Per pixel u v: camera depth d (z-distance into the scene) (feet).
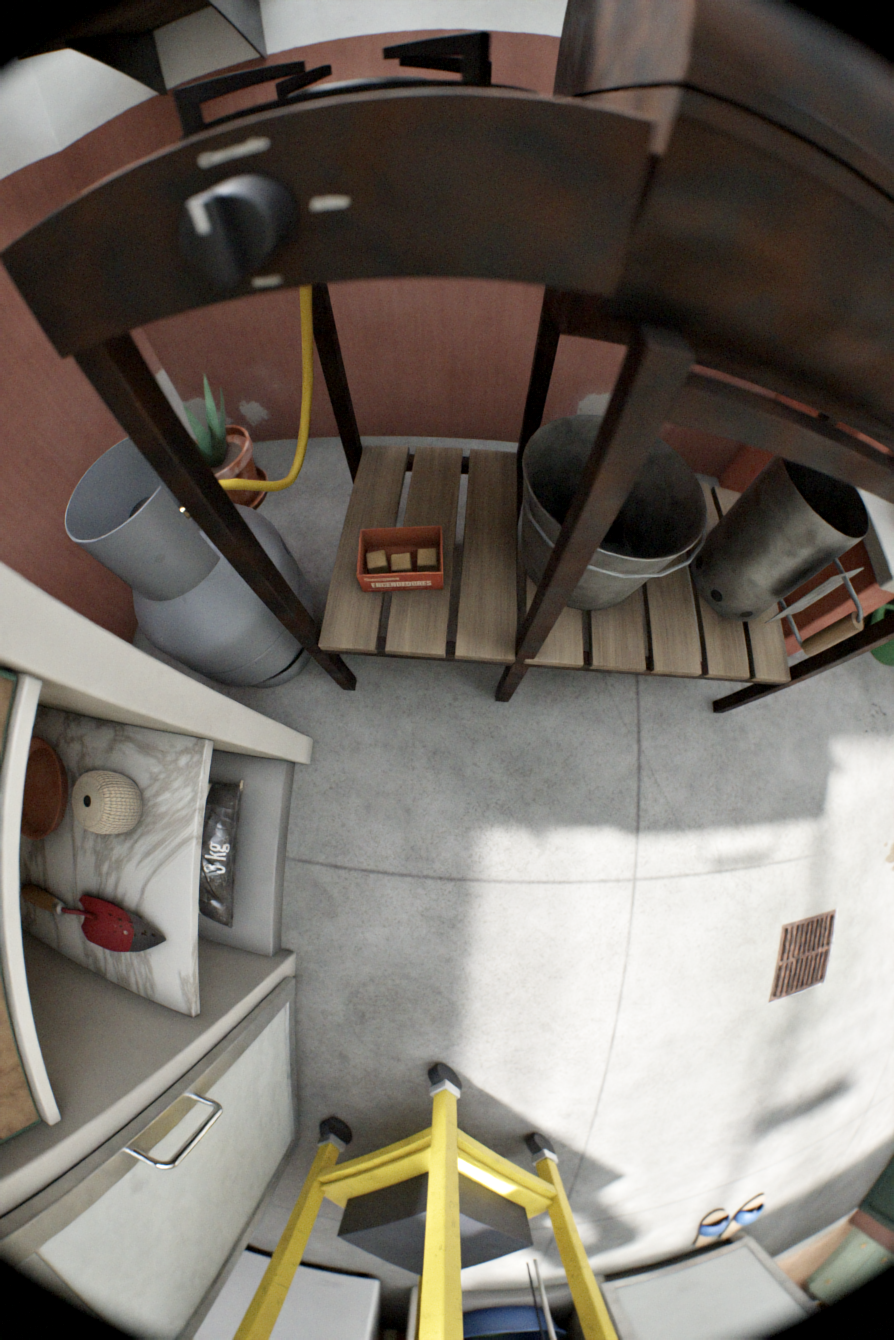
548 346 1.415
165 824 1.363
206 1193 0.529
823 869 2.173
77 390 1.630
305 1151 1.540
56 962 1.039
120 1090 0.544
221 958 1.753
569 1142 1.597
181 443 0.723
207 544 1.477
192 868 1.318
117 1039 0.776
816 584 2.063
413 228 0.318
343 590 1.887
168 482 0.786
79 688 0.734
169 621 1.592
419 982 2.062
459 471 2.105
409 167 0.239
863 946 1.909
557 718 2.559
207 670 1.934
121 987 1.113
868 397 0.434
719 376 2.226
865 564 1.620
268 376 2.612
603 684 2.625
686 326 0.476
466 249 0.345
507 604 1.867
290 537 2.961
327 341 1.433
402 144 0.209
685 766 2.456
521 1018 1.978
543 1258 0.987
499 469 2.112
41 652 0.612
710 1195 1.136
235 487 1.519
